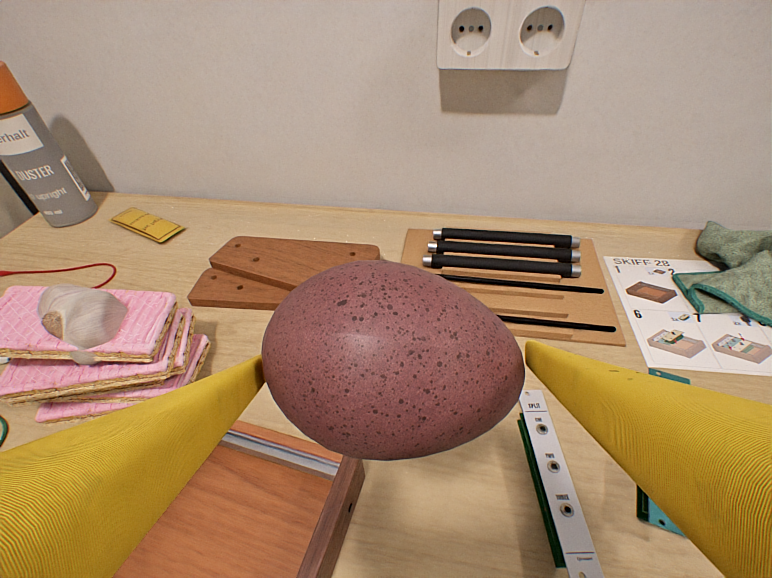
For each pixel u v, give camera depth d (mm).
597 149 479
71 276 499
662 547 266
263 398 361
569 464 307
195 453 79
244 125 542
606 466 305
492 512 286
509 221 539
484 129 487
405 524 283
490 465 309
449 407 99
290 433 336
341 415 97
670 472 58
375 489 301
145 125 570
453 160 522
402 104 485
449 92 466
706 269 454
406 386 95
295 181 589
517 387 111
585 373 85
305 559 234
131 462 61
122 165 627
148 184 644
